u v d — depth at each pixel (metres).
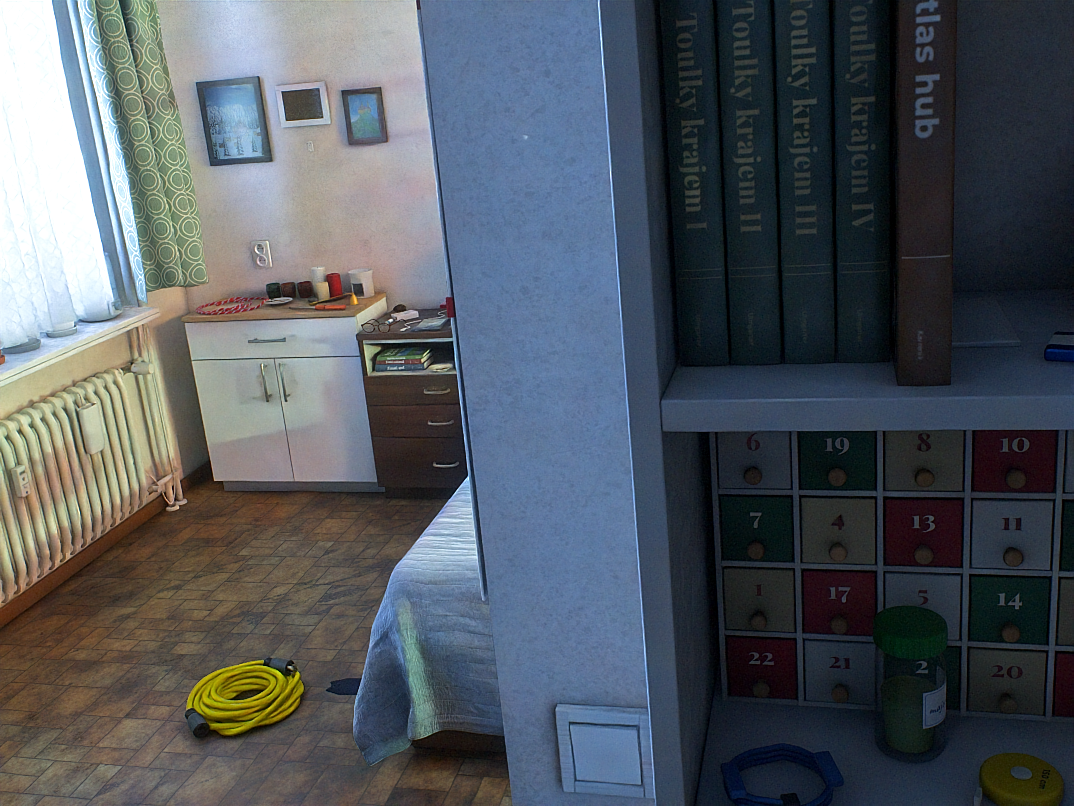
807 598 0.776
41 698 3.366
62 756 3.061
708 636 0.804
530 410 0.867
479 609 2.723
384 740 2.822
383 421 4.473
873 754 0.742
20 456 3.764
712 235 0.625
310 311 4.483
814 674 0.792
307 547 4.252
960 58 0.720
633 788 0.938
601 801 0.962
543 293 0.835
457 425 4.400
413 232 4.645
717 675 0.851
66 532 3.976
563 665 0.930
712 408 0.589
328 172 4.655
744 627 0.795
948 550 0.740
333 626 3.631
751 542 0.774
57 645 3.681
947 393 0.564
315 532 4.383
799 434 0.742
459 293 0.851
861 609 0.768
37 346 3.897
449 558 2.816
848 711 0.791
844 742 0.757
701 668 0.760
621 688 0.923
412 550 2.891
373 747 2.837
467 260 0.842
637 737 0.920
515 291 0.840
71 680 3.453
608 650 0.915
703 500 0.786
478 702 2.783
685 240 0.629
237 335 4.587
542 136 0.800
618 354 0.836
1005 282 0.755
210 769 2.940
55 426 3.927
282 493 4.823
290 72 4.562
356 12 4.422
